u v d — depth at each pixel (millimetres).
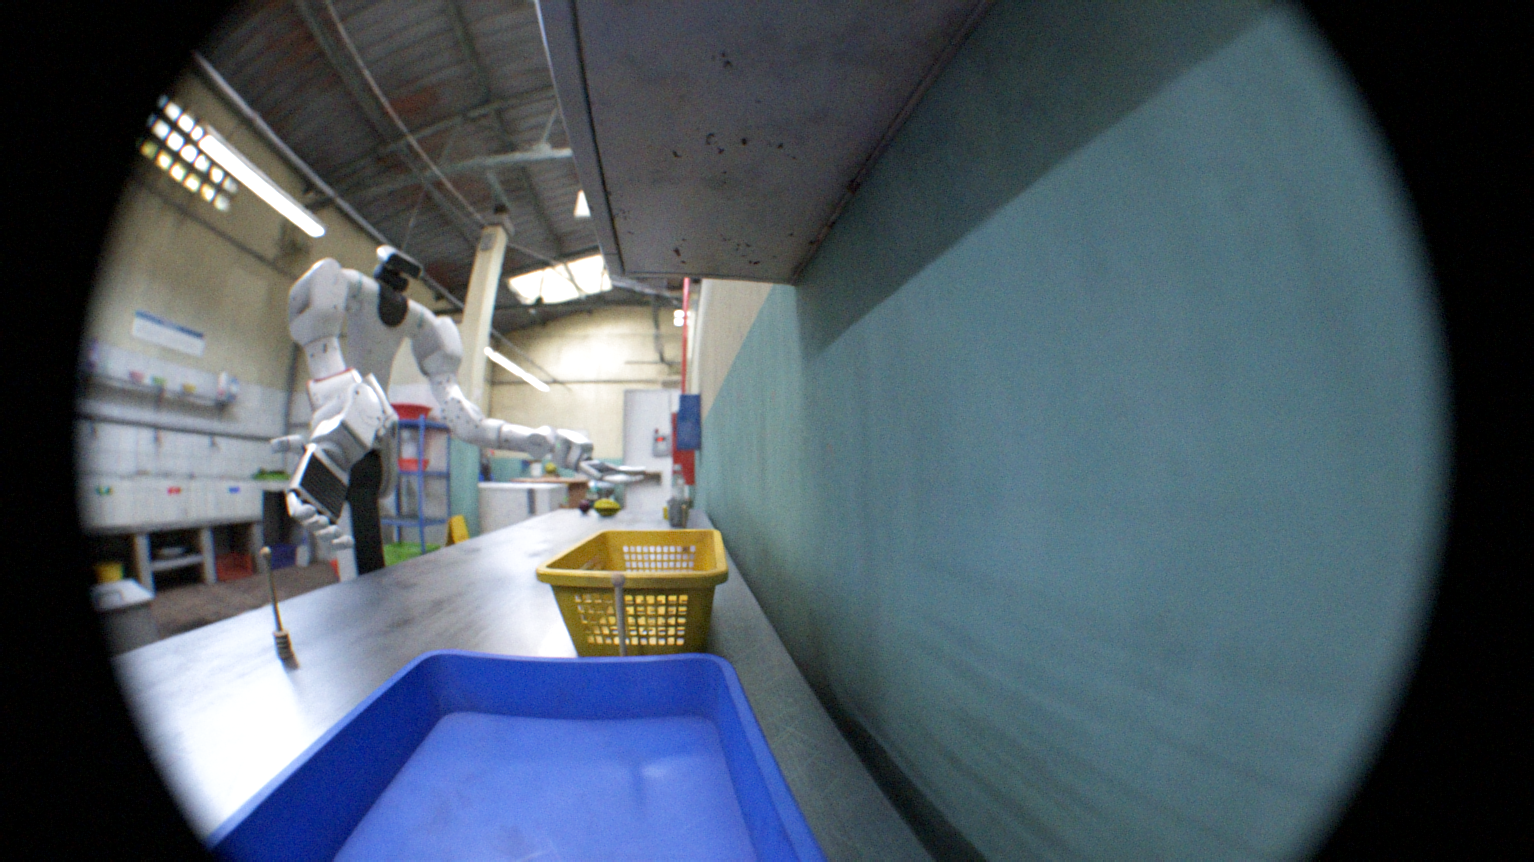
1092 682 83
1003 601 131
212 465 1106
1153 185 60
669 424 6091
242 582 1100
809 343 371
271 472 1798
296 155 1351
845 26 117
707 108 172
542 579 300
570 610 315
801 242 328
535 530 1053
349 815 60
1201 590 55
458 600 416
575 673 229
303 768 52
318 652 183
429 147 2479
